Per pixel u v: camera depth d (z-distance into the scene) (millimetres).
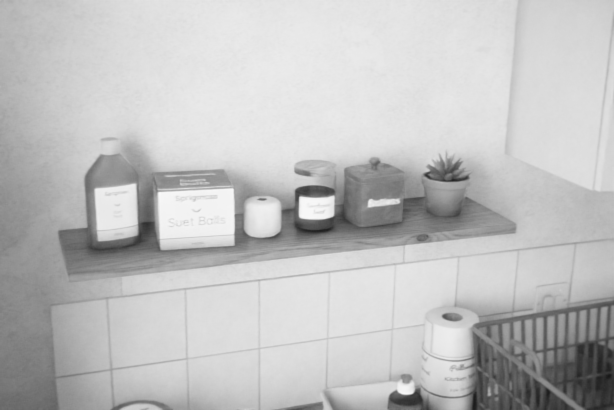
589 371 1934
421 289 1885
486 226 1641
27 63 1493
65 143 1553
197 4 1559
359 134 1739
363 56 1693
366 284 1836
